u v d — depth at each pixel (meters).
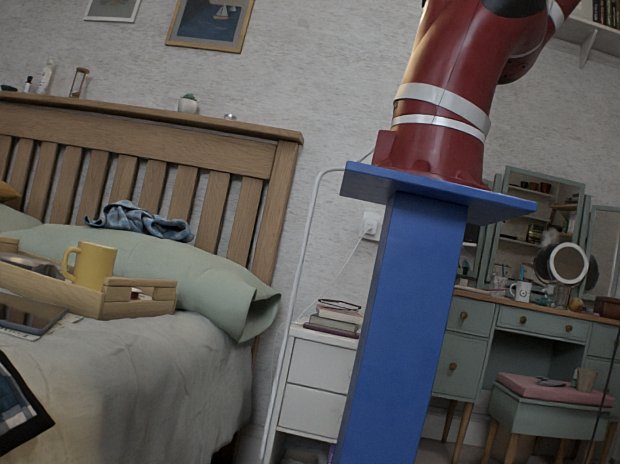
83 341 0.742
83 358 0.683
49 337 0.694
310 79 1.928
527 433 1.869
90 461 0.626
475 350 2.288
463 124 0.717
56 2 2.062
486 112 0.741
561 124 2.764
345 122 1.905
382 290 0.720
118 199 1.898
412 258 0.721
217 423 1.262
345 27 1.931
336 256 1.873
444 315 0.716
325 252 1.877
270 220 1.821
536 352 2.672
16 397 0.483
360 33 1.924
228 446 1.778
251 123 1.807
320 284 1.871
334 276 1.869
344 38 1.928
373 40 1.918
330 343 1.439
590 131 2.746
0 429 0.428
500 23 0.705
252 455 1.828
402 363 0.714
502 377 2.121
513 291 2.663
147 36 2.002
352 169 0.658
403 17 1.915
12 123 1.956
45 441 0.527
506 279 2.524
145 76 1.989
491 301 2.287
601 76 2.760
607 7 2.555
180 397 0.986
